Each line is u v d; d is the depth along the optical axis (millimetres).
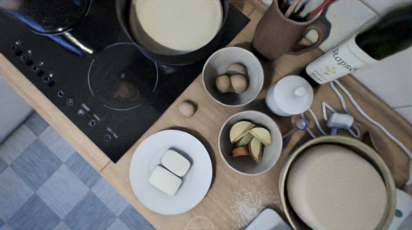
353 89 429
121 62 430
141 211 400
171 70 428
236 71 387
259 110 423
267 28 335
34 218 1259
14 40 434
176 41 418
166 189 384
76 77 426
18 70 427
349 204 304
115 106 419
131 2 418
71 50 432
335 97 427
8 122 1166
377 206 303
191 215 399
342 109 424
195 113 422
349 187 308
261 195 404
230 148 401
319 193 308
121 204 1271
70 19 421
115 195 1277
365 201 304
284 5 356
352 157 317
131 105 419
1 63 433
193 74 427
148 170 402
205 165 396
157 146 405
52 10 380
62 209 1266
